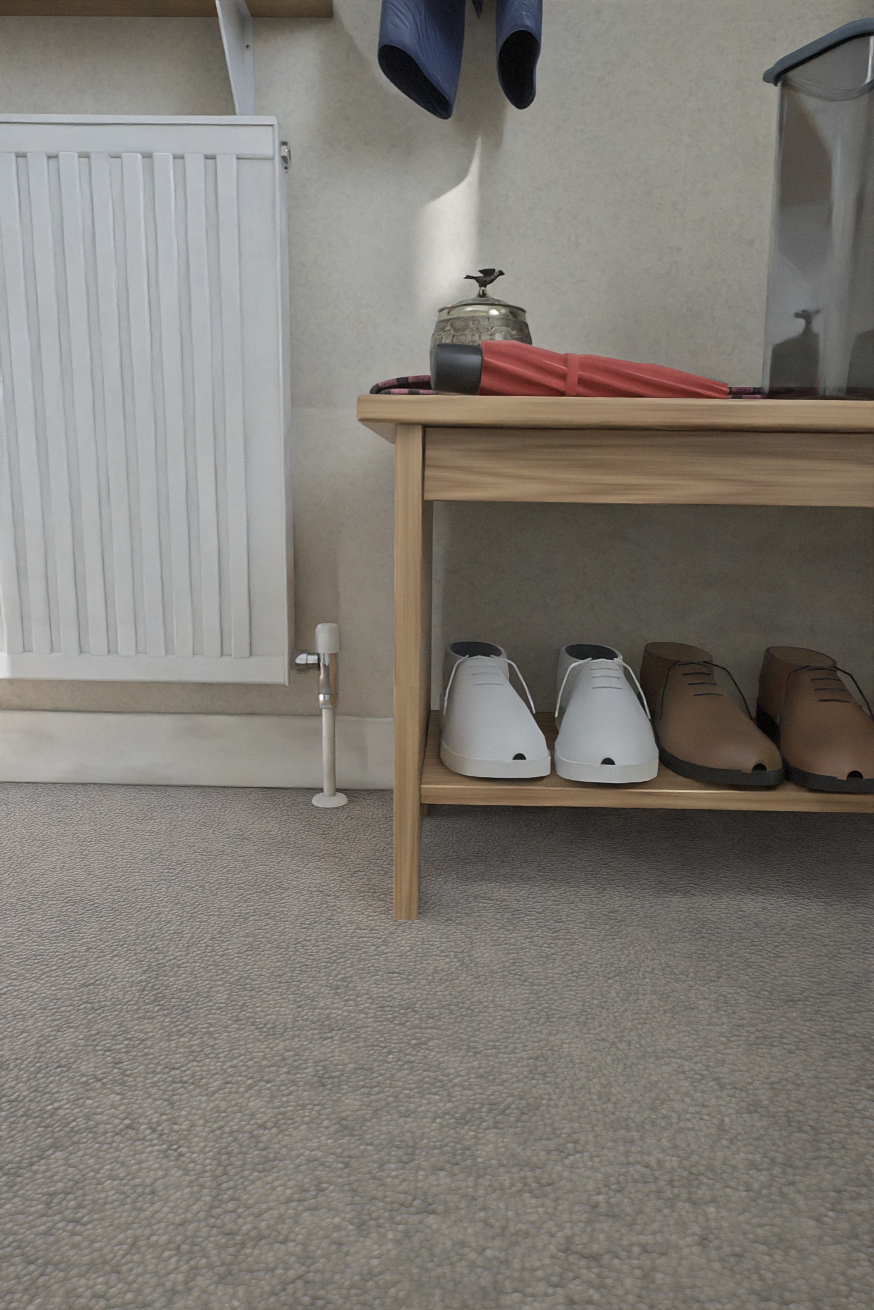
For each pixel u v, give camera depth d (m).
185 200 0.913
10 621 0.997
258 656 1.003
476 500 0.715
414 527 0.702
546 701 1.085
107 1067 0.567
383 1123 0.521
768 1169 0.490
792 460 0.704
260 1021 0.619
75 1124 0.516
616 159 0.965
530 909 0.790
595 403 0.669
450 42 0.877
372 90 0.956
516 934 0.745
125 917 0.765
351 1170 0.485
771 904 0.807
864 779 0.731
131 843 0.923
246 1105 0.534
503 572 1.055
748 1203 0.466
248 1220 0.451
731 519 1.038
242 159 0.904
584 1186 0.476
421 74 0.898
